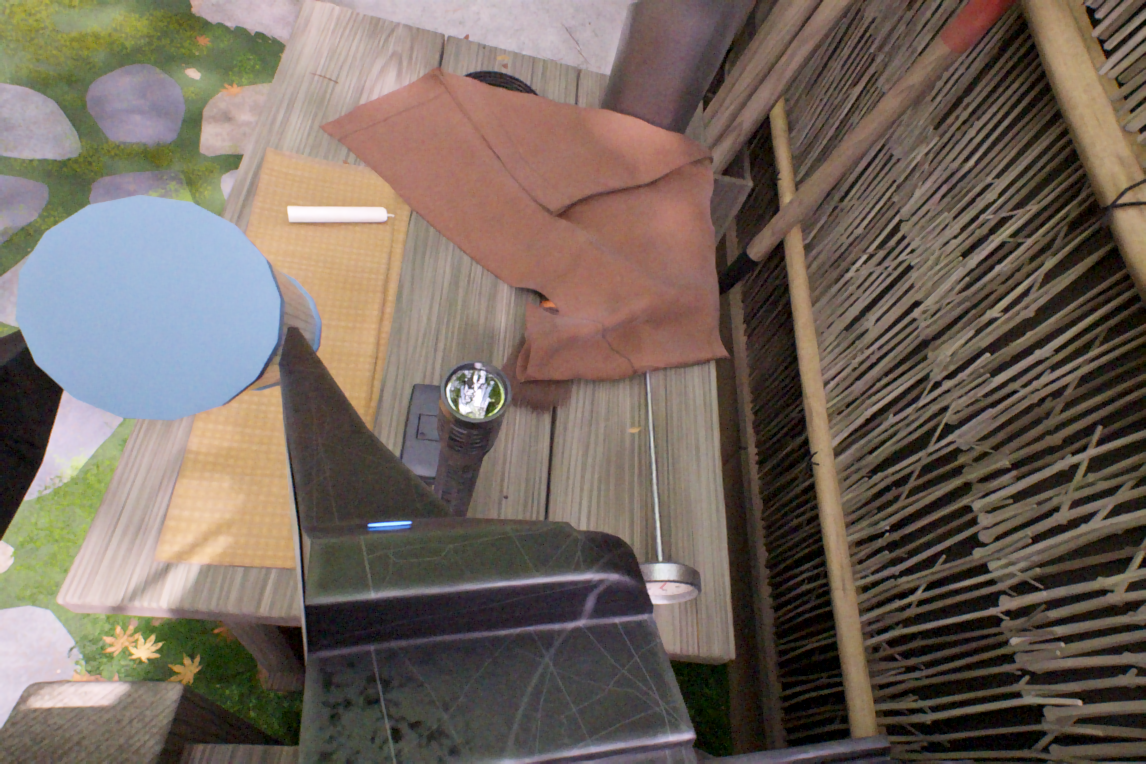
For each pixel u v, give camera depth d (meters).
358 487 0.085
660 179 0.699
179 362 0.109
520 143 0.682
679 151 0.696
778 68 1.089
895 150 1.091
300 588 0.087
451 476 0.396
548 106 0.700
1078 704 0.676
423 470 0.493
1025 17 0.837
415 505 0.083
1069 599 0.708
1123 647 0.658
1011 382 0.804
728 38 0.630
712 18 0.597
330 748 0.051
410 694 0.055
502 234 0.628
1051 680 0.717
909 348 0.978
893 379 1.022
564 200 0.632
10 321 1.273
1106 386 0.703
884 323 1.042
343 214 0.585
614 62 0.684
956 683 0.829
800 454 1.238
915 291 0.988
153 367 0.108
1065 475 0.730
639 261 0.636
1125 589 0.661
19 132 1.461
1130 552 0.652
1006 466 0.786
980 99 0.938
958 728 0.819
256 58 1.704
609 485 0.537
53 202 1.404
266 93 1.658
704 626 0.501
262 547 0.460
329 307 0.554
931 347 0.934
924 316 0.958
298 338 0.120
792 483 1.257
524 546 0.061
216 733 0.495
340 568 0.056
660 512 0.509
